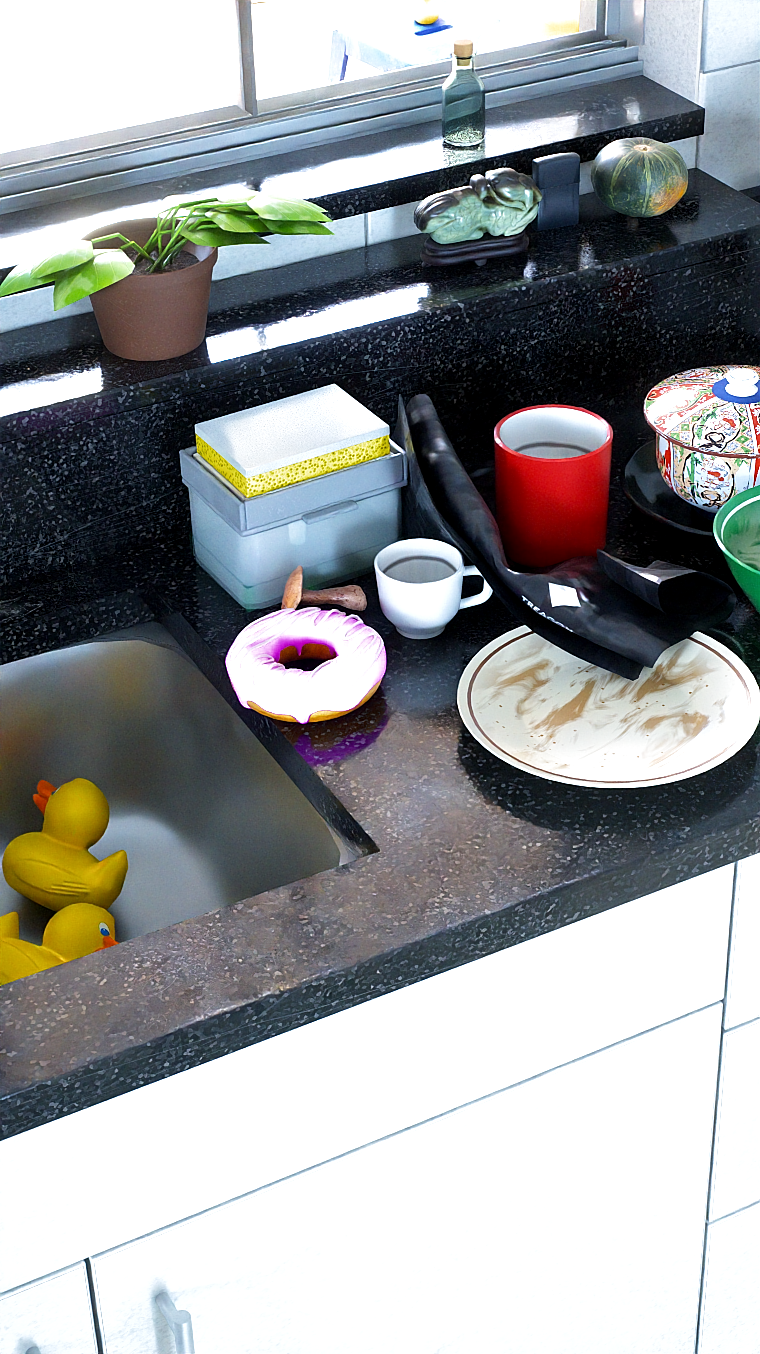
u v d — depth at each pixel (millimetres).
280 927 1265
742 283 1756
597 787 1365
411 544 1512
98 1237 1309
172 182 1703
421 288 1651
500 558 1467
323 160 1733
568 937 1376
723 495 1559
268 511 1494
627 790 1361
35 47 5188
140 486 1585
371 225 1714
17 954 1432
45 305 1617
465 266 1681
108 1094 1196
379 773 1381
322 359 1598
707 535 1551
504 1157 1454
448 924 1264
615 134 1775
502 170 1661
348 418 1533
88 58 5119
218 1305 1392
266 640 1448
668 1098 1507
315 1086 1334
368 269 1680
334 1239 1414
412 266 1683
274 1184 1362
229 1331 1409
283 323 1608
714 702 1417
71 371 1553
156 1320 1371
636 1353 1644
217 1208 1348
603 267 1677
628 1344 1633
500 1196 1473
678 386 1591
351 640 1439
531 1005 1391
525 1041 1406
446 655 1486
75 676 1570
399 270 1678
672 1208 1574
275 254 1686
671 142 1810
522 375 1698
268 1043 1296
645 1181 1542
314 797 1398
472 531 1474
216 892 1559
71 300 1500
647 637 1434
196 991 1223
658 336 1742
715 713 1407
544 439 1592
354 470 1516
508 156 1737
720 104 1814
